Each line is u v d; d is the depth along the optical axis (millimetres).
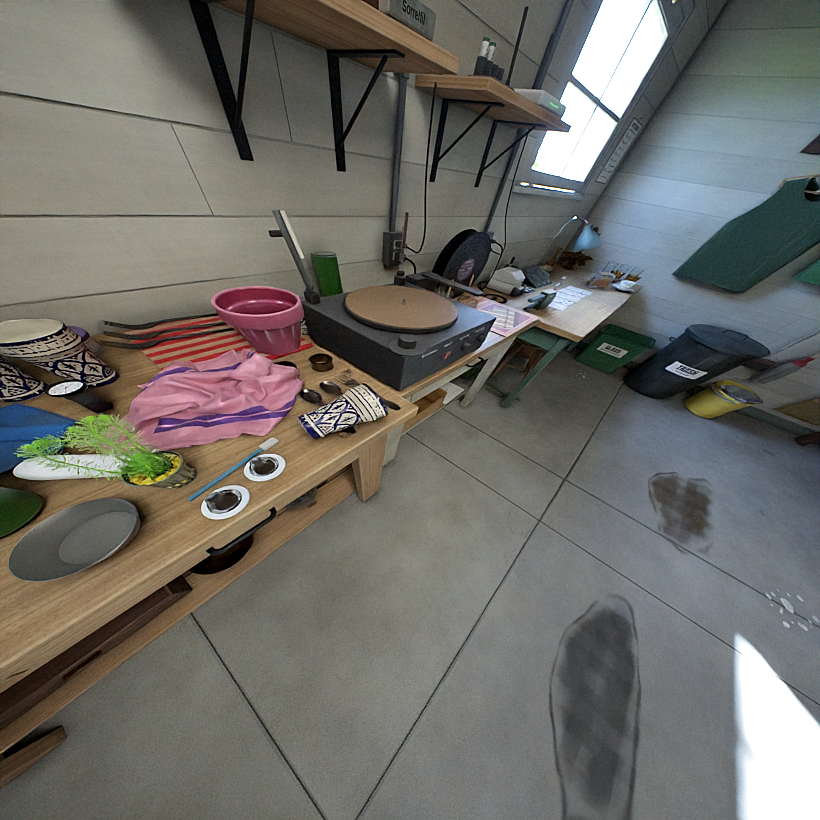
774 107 1207
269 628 802
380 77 518
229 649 759
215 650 757
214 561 753
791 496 1483
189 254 517
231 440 367
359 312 570
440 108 638
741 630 967
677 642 914
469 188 894
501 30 604
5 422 337
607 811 644
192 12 340
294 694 714
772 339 1695
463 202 923
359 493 1000
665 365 1839
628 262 1873
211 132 424
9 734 516
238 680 719
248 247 577
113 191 401
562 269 1925
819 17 1040
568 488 1322
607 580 1031
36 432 322
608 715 763
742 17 1124
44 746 582
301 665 755
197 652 746
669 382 1873
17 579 234
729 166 1377
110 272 461
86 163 368
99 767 597
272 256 624
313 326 656
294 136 495
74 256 421
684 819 651
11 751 597
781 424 1946
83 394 334
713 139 1354
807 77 1125
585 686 802
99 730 633
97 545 258
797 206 1295
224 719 669
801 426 1885
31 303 427
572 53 783
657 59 1094
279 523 862
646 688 817
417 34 375
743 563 1156
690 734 758
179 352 483
